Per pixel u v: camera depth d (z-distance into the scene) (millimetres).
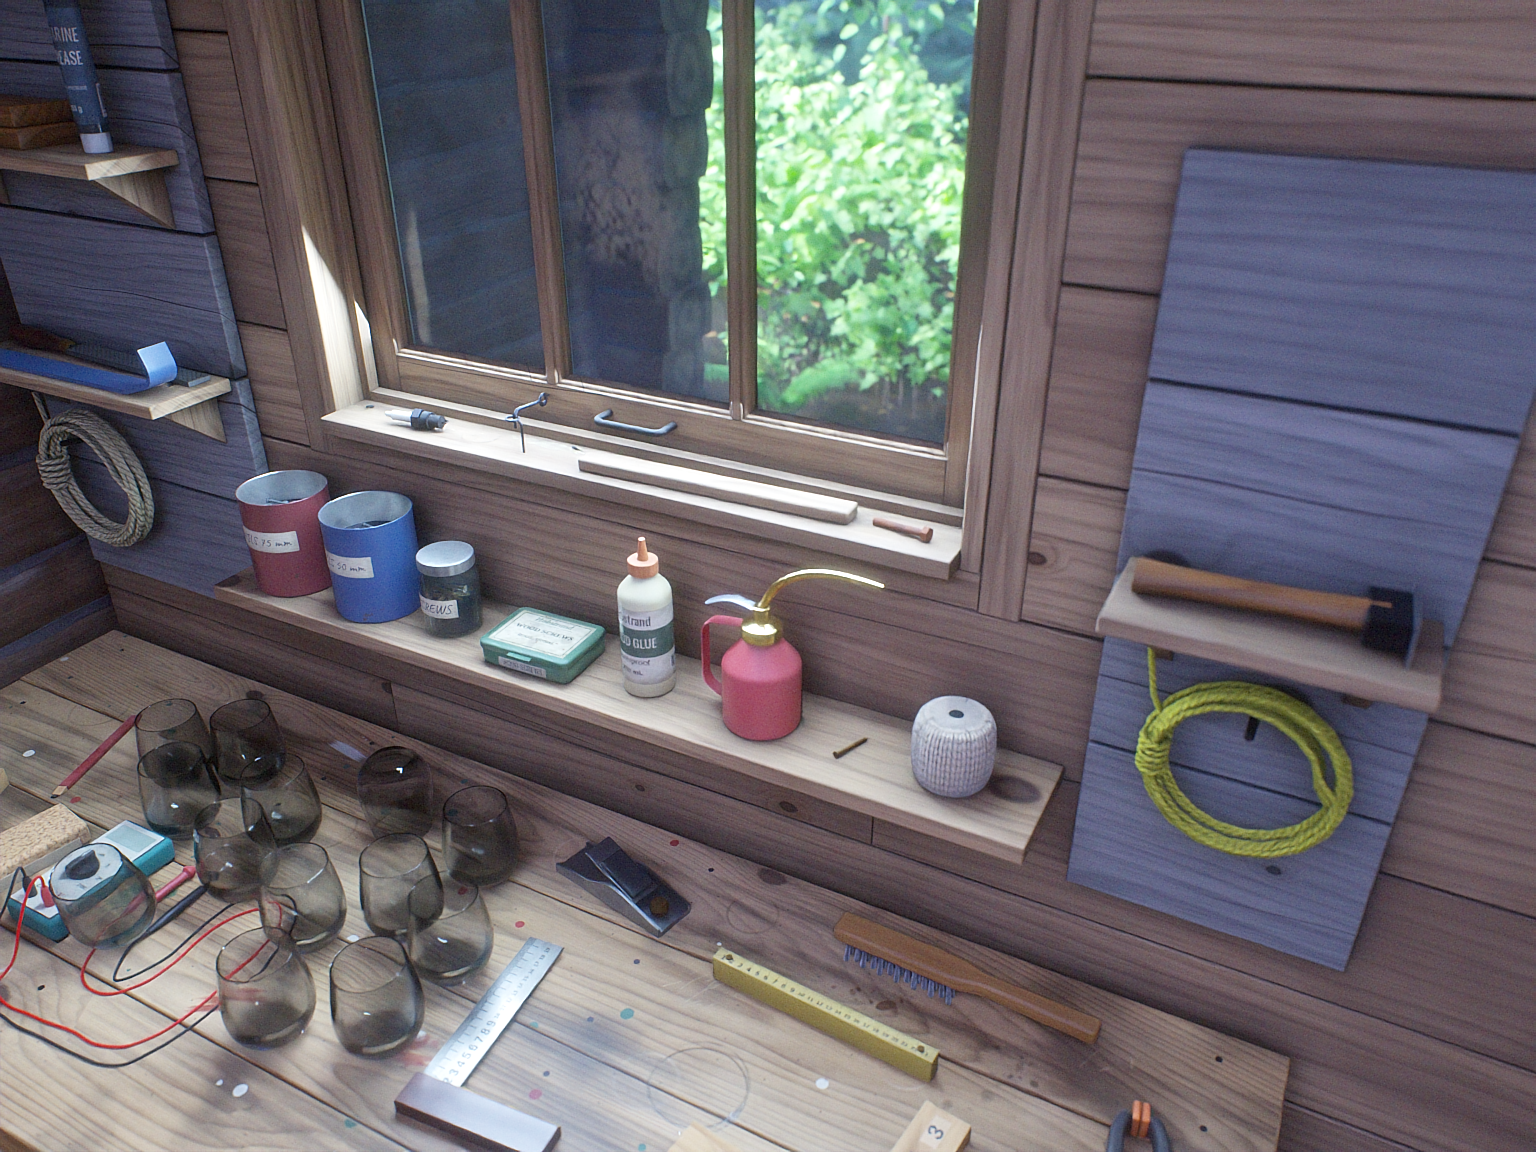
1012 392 974
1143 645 996
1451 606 866
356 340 1364
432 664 1279
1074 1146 1026
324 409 1379
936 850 1232
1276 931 1056
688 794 1375
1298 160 789
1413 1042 1065
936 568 1048
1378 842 973
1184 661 985
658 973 1196
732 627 1231
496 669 1251
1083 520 996
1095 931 1181
